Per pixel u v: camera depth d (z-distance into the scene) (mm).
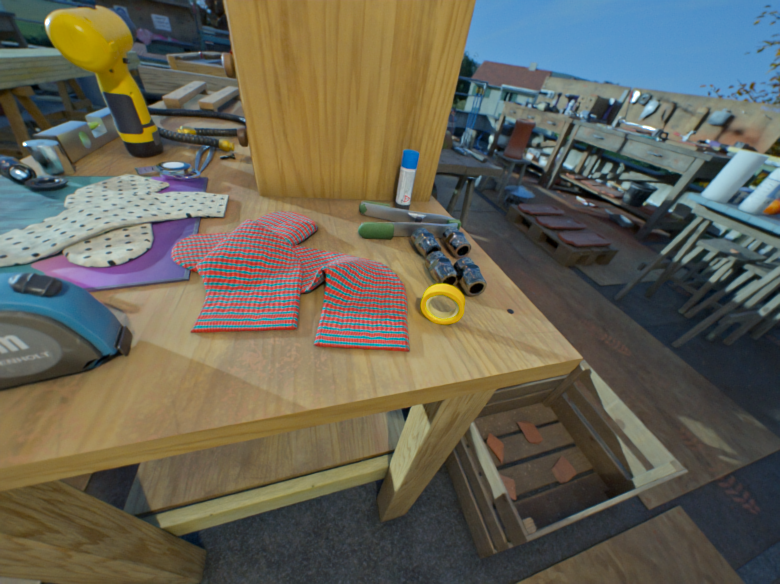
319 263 311
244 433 184
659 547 849
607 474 958
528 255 2230
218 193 418
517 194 2836
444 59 380
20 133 1677
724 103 2656
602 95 3716
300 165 419
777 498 1027
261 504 594
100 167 428
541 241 2428
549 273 2057
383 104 396
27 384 173
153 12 3885
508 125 5067
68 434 156
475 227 2504
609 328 1652
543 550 810
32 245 256
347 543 760
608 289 2023
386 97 391
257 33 316
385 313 264
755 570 845
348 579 708
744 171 1340
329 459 641
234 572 688
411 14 341
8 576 333
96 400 172
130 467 818
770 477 1087
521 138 2816
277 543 740
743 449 1155
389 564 740
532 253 2270
